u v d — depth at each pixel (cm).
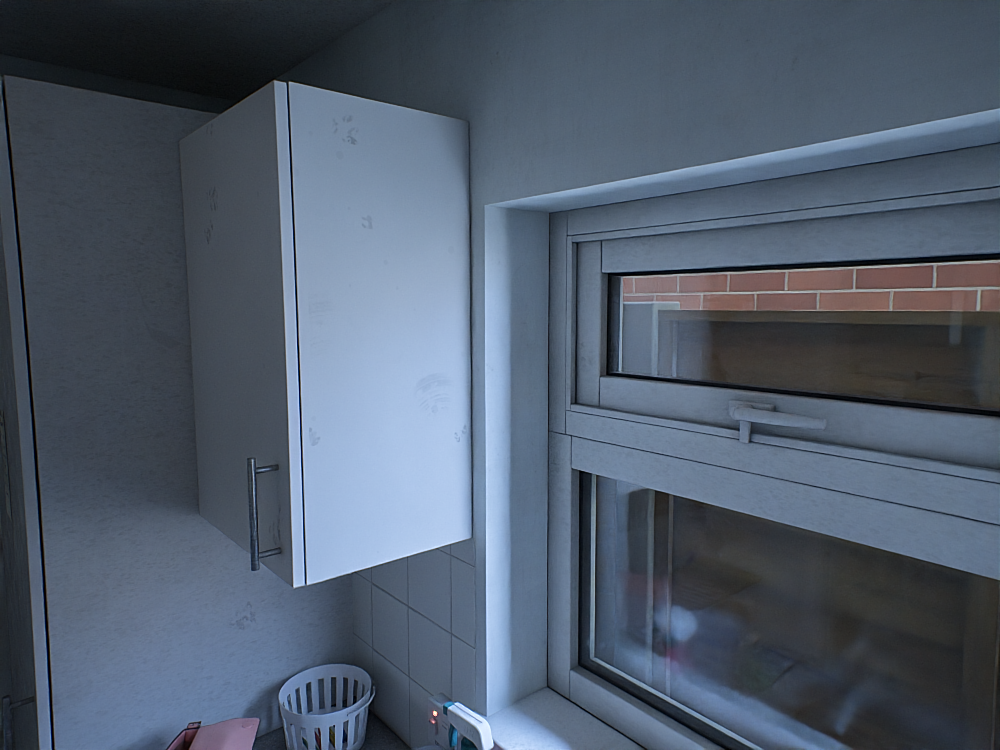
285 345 95.3
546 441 125.0
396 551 109.9
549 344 123.2
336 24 137.7
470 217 114.3
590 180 93.2
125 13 134.1
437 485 114.1
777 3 71.8
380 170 102.5
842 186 82.3
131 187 122.3
